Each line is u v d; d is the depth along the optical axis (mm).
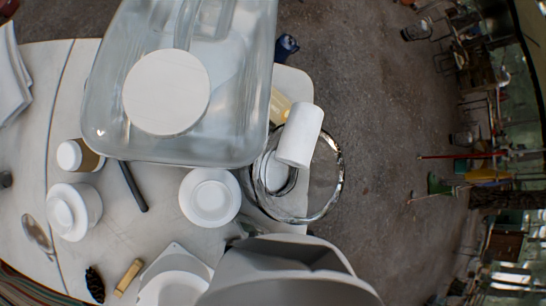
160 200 324
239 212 369
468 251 3561
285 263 73
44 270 153
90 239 244
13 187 143
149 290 229
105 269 247
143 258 292
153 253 303
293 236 97
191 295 231
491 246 4630
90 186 254
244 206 392
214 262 353
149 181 318
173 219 330
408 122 1979
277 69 449
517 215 4271
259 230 291
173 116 108
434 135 2297
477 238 4146
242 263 76
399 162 1834
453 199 2621
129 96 96
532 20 563
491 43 2617
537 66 1353
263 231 298
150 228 308
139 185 309
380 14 2024
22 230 140
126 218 289
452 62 3265
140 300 216
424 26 1830
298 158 226
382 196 1685
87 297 203
